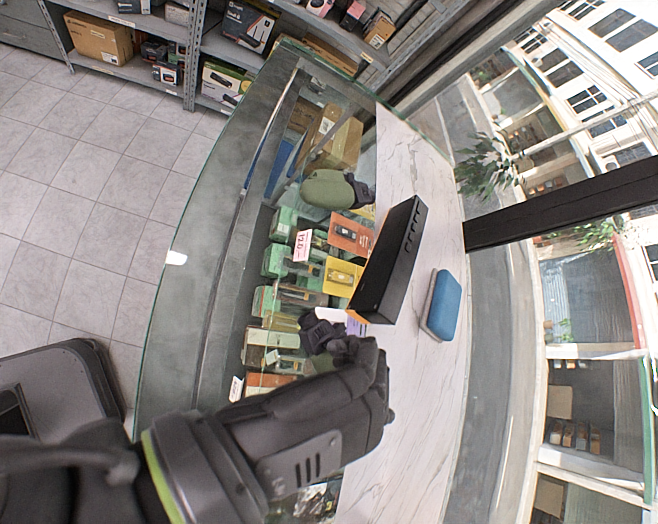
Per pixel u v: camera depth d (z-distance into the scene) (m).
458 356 0.328
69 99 0.703
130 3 0.504
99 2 0.468
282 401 0.081
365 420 0.087
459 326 0.345
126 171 0.863
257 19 0.704
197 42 0.706
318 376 0.094
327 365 0.177
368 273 0.236
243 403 0.081
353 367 0.098
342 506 0.167
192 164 1.058
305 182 0.213
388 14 0.731
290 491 0.066
